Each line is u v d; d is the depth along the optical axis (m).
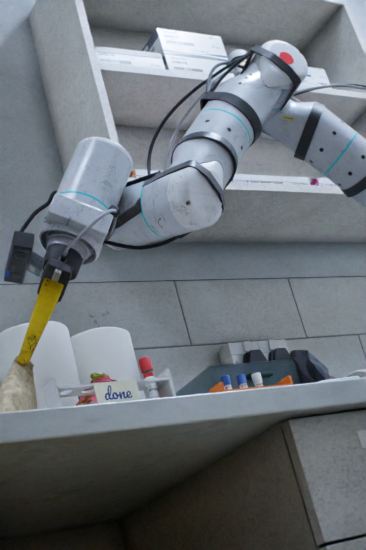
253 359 1.890
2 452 1.031
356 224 2.195
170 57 2.058
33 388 1.335
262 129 1.798
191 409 1.130
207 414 1.137
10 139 1.958
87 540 1.594
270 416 1.195
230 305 2.024
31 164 1.953
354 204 2.089
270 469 1.253
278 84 1.659
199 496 1.410
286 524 1.224
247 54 1.674
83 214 1.413
